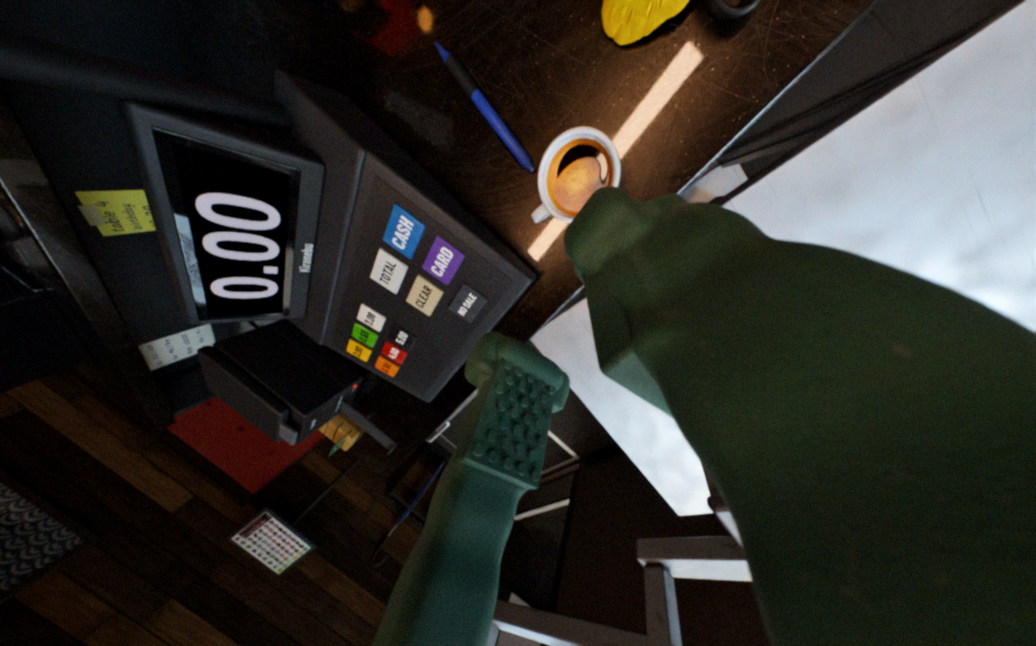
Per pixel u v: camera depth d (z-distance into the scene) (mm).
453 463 61
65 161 316
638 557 323
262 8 272
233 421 1676
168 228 224
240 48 301
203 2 290
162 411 560
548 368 81
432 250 280
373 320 360
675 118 206
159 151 187
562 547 1427
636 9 177
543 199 215
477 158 270
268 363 456
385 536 1884
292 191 250
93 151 327
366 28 249
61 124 297
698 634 729
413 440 612
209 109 195
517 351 77
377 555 1798
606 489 1397
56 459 1304
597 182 208
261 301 325
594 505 1382
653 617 275
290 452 1752
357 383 536
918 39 629
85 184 340
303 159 237
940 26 612
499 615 366
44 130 292
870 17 637
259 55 297
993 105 210
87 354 439
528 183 265
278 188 242
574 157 206
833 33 164
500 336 80
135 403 529
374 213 269
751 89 186
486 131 255
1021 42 194
